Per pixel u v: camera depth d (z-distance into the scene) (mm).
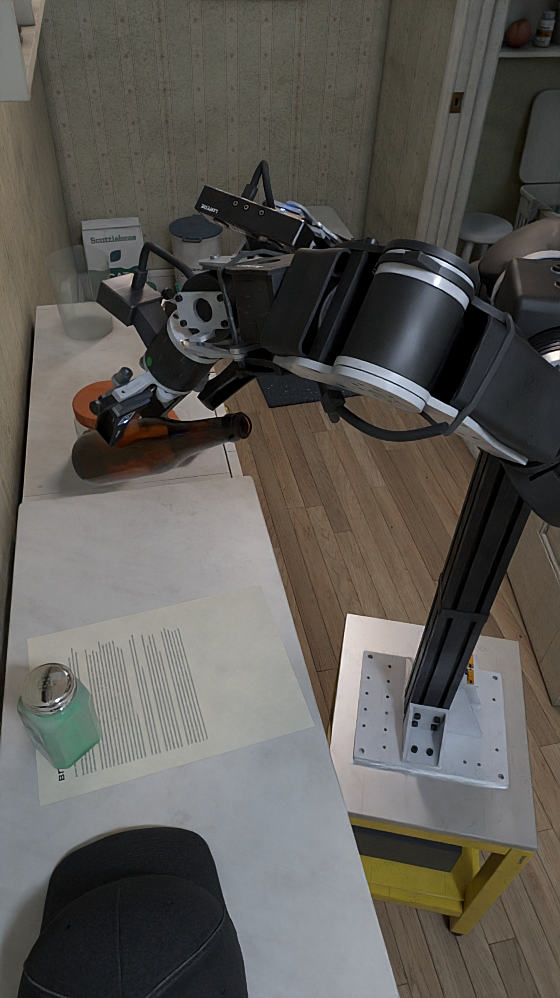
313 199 2984
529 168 2682
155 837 648
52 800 692
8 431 1074
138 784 707
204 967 502
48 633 837
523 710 1143
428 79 2315
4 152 1389
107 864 620
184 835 658
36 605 867
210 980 499
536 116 2567
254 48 2546
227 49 2530
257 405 2535
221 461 1110
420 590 1925
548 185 2733
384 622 1264
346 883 645
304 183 2928
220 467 1099
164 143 2704
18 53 653
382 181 2825
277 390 2588
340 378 407
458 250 2923
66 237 2668
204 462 1107
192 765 723
